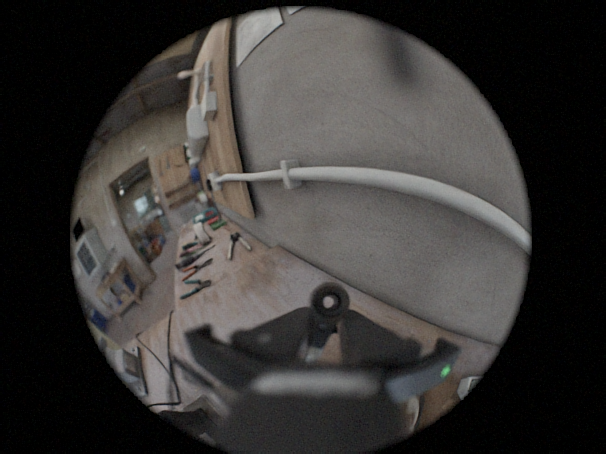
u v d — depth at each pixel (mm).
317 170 159
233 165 313
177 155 1225
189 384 69
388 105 73
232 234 627
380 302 215
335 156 161
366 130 112
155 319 766
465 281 76
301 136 178
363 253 210
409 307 172
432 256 118
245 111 222
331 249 265
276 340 51
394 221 146
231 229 719
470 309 62
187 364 108
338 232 230
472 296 62
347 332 68
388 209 146
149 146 767
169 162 1169
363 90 77
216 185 479
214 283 376
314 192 225
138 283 1059
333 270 293
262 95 164
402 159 102
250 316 230
